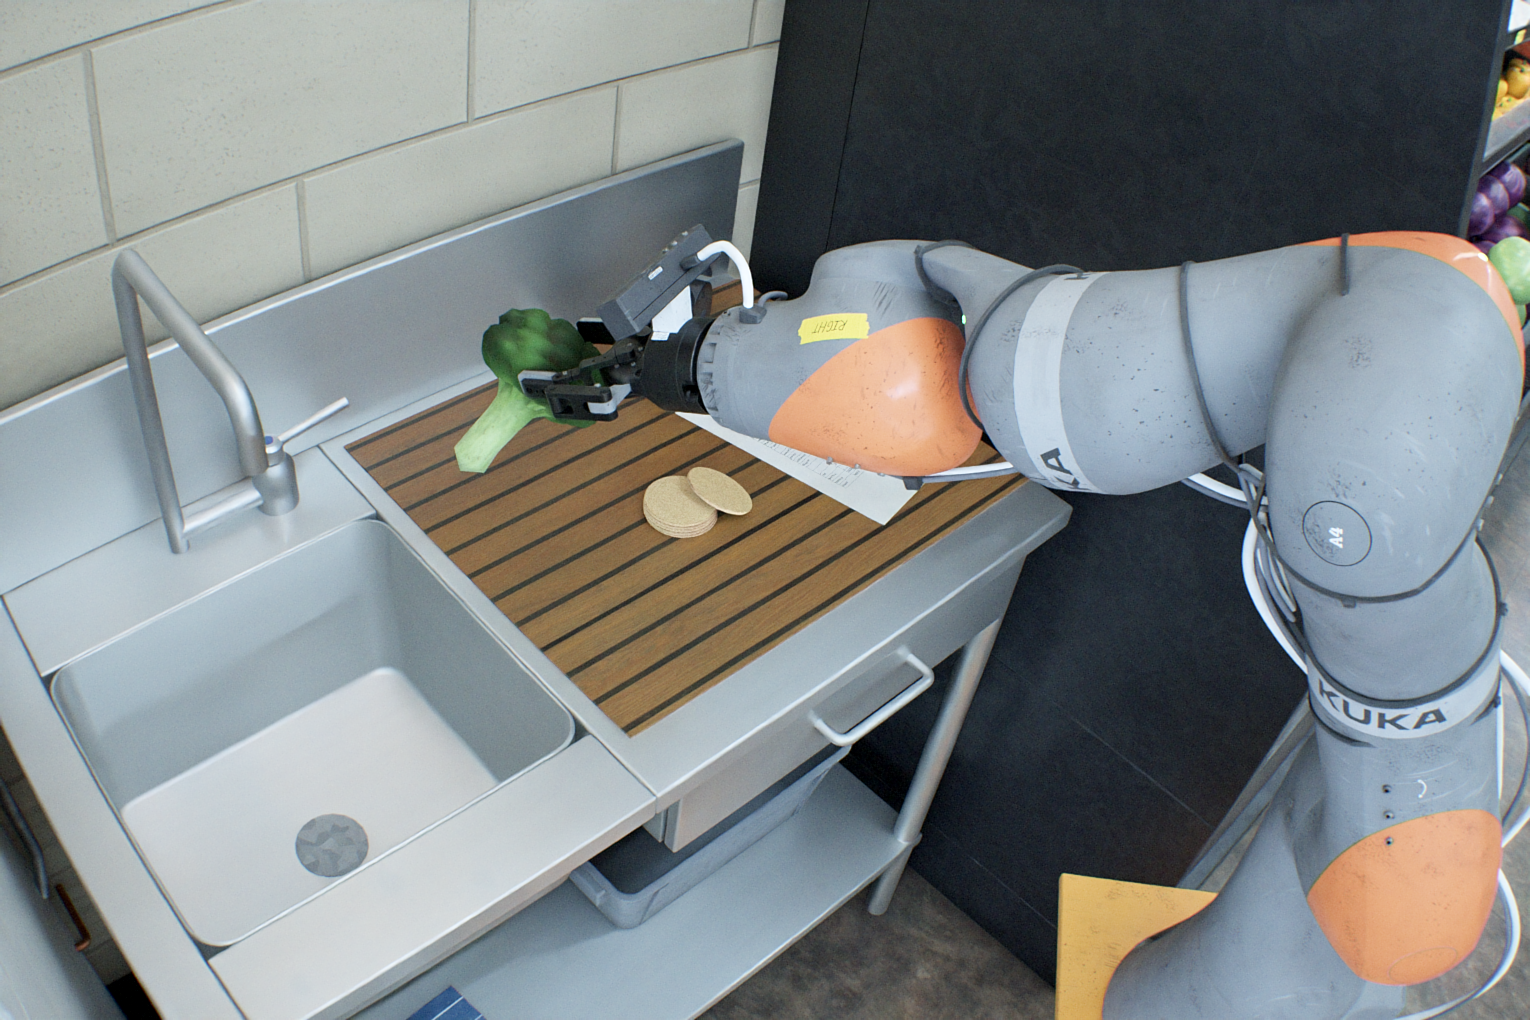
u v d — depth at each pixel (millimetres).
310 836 1244
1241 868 969
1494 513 3026
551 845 1015
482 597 1213
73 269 1025
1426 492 524
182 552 1202
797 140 1584
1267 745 1403
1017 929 1920
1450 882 717
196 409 1197
